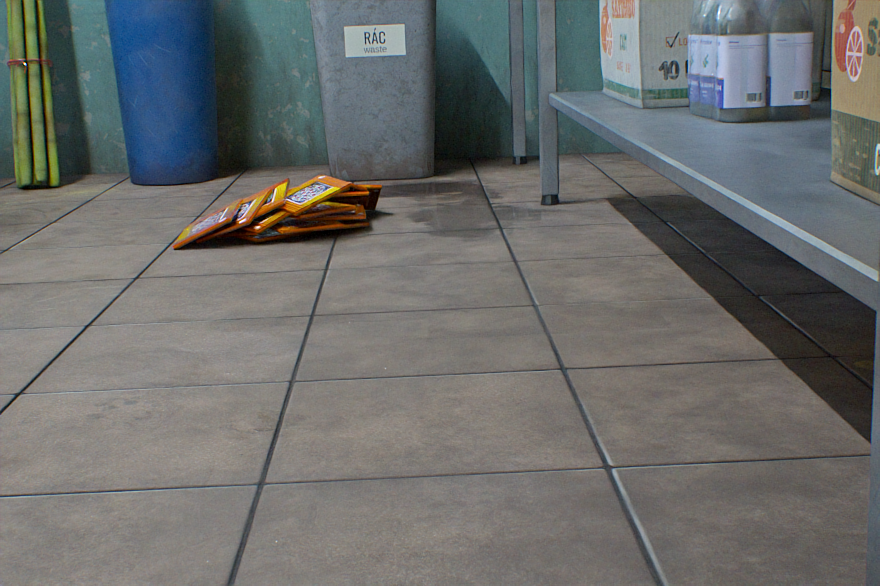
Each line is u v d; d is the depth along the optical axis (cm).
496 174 295.8
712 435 112.4
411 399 126.5
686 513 95.4
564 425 116.3
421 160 291.8
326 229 218.5
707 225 217.6
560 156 326.5
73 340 156.4
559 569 86.6
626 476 103.4
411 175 292.6
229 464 109.9
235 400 128.4
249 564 89.6
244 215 216.1
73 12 318.1
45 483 107.2
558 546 90.5
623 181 275.5
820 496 97.6
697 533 91.8
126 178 317.6
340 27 282.4
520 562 87.9
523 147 311.7
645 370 133.1
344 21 282.1
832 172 110.2
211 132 303.5
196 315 166.3
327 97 287.6
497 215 237.1
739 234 208.1
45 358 147.7
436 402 125.2
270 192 221.7
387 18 282.2
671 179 130.8
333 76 285.5
